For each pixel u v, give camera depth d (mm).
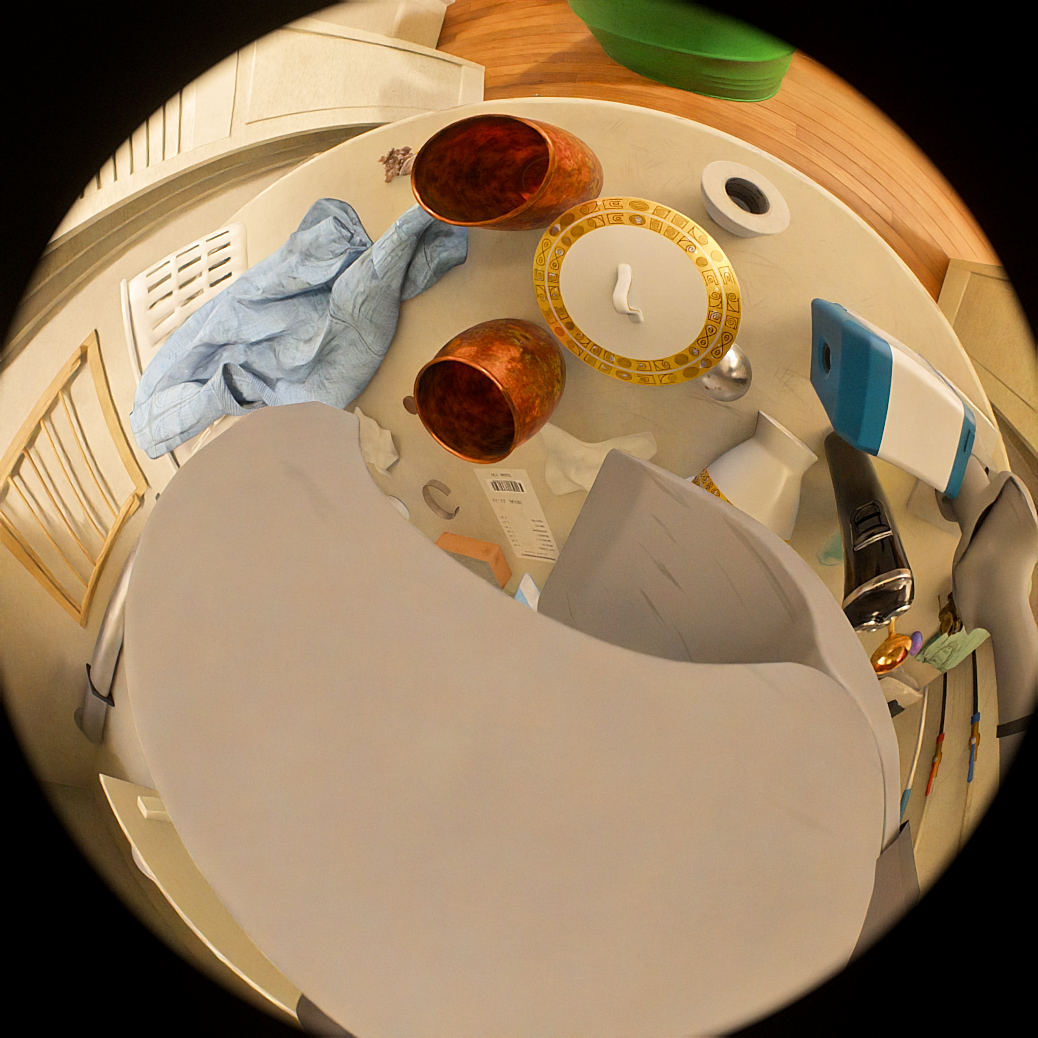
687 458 270
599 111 72
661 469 83
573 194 106
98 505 248
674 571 67
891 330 73
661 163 100
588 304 140
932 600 135
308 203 190
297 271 205
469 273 233
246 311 224
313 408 52
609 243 112
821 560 249
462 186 136
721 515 57
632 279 120
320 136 203
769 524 178
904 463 50
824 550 240
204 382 270
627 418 273
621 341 148
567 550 110
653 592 71
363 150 129
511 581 567
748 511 183
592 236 113
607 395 267
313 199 185
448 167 115
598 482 99
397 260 205
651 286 118
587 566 93
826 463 192
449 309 267
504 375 192
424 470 461
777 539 54
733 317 114
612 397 266
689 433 253
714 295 109
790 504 175
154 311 140
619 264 117
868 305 80
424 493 483
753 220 71
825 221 56
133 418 187
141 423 198
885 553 83
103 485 260
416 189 106
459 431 265
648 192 126
